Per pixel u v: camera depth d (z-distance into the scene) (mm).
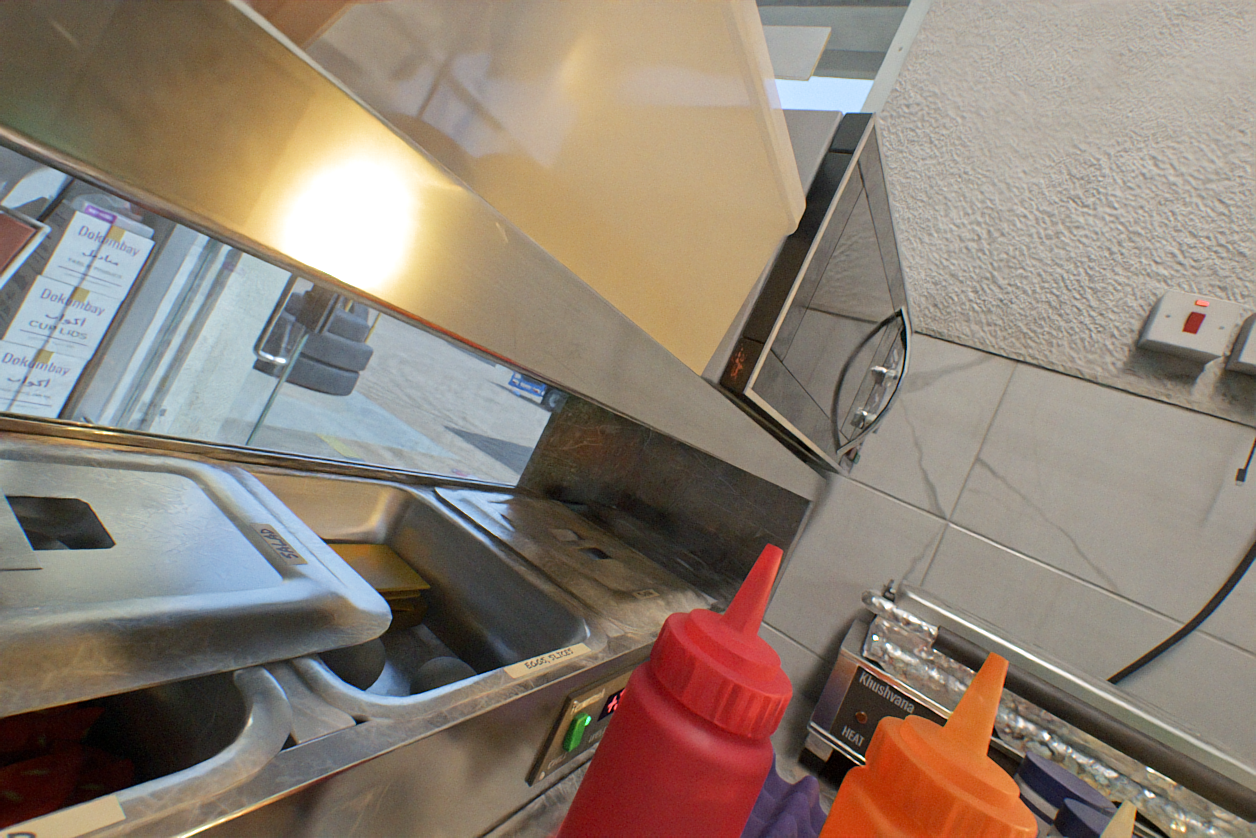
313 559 350
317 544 383
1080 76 957
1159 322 786
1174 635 706
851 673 628
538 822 383
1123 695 592
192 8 97
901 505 903
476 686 313
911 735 227
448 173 150
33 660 199
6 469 299
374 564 517
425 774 274
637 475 1085
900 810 214
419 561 560
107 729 256
